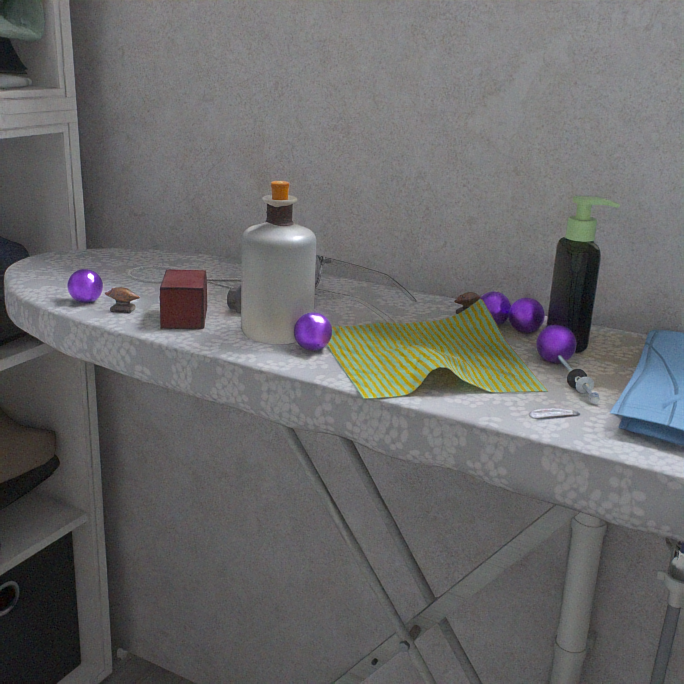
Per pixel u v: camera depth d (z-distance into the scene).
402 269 1.232
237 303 1.060
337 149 1.228
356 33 1.164
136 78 1.366
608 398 0.869
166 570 1.671
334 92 1.205
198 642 1.685
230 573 1.586
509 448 0.793
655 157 1.026
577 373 0.884
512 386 0.885
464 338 1.017
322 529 1.447
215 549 1.587
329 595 1.482
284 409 0.907
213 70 1.292
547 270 1.129
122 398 1.593
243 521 1.532
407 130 1.168
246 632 1.610
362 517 1.398
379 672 1.476
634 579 1.196
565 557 1.238
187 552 1.627
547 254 1.123
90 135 1.447
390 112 1.173
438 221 1.184
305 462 1.079
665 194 1.032
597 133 1.050
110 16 1.356
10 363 1.353
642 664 1.227
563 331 0.935
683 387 0.830
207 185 1.358
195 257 1.315
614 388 0.894
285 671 1.589
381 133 1.188
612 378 0.920
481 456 0.807
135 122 1.392
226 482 1.525
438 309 1.120
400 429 0.843
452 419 0.813
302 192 1.277
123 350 1.001
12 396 1.592
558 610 1.269
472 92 1.110
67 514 1.572
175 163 1.377
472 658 1.371
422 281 1.222
